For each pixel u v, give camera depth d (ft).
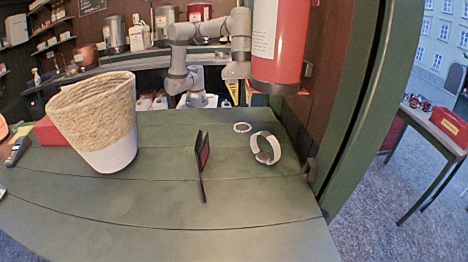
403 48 0.550
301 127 1.907
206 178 1.360
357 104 0.784
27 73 4.507
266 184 1.335
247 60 1.657
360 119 0.769
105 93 0.906
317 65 1.400
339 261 0.808
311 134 1.596
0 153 1.121
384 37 0.538
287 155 1.623
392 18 0.476
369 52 0.648
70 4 4.337
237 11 1.475
